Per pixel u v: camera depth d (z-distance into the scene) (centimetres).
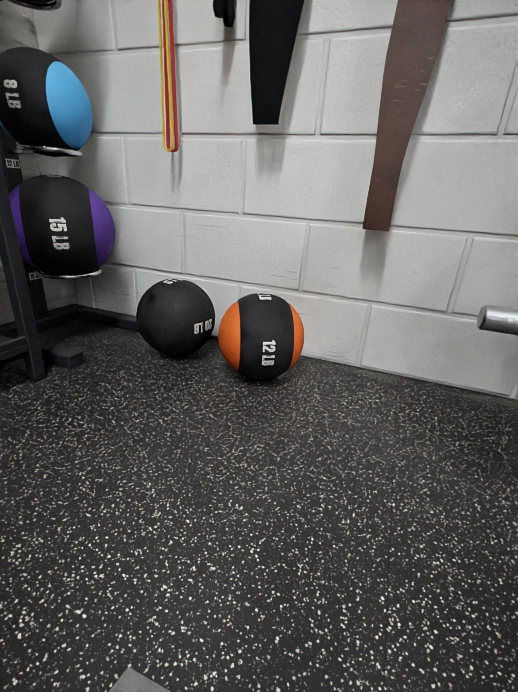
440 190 84.7
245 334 84.5
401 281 94.7
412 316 96.9
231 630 40.9
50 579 45.1
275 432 75.5
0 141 97.2
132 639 39.6
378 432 77.7
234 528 53.3
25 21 105.0
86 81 107.4
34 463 63.3
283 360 87.4
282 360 87.2
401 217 89.6
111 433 72.1
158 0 86.3
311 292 105.2
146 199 113.9
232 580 46.2
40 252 92.7
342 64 83.2
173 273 120.4
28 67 80.3
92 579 45.3
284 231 101.5
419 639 41.3
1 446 66.9
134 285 127.9
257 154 96.8
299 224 99.3
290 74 87.6
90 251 97.9
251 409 83.1
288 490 60.8
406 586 46.8
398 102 75.9
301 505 58.0
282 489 60.9
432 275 91.6
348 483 63.1
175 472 63.1
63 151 90.9
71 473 61.6
